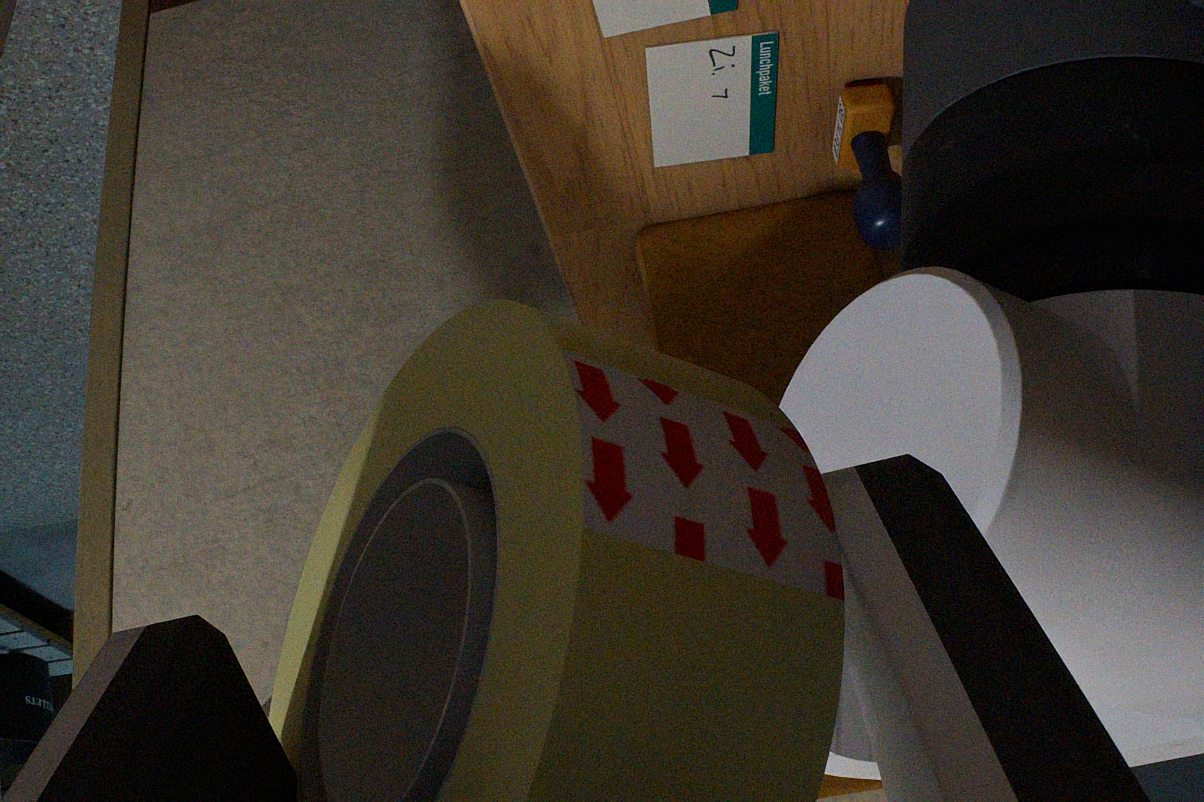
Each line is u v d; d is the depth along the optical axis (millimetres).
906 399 207
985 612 70
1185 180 215
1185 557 200
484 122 1219
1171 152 215
